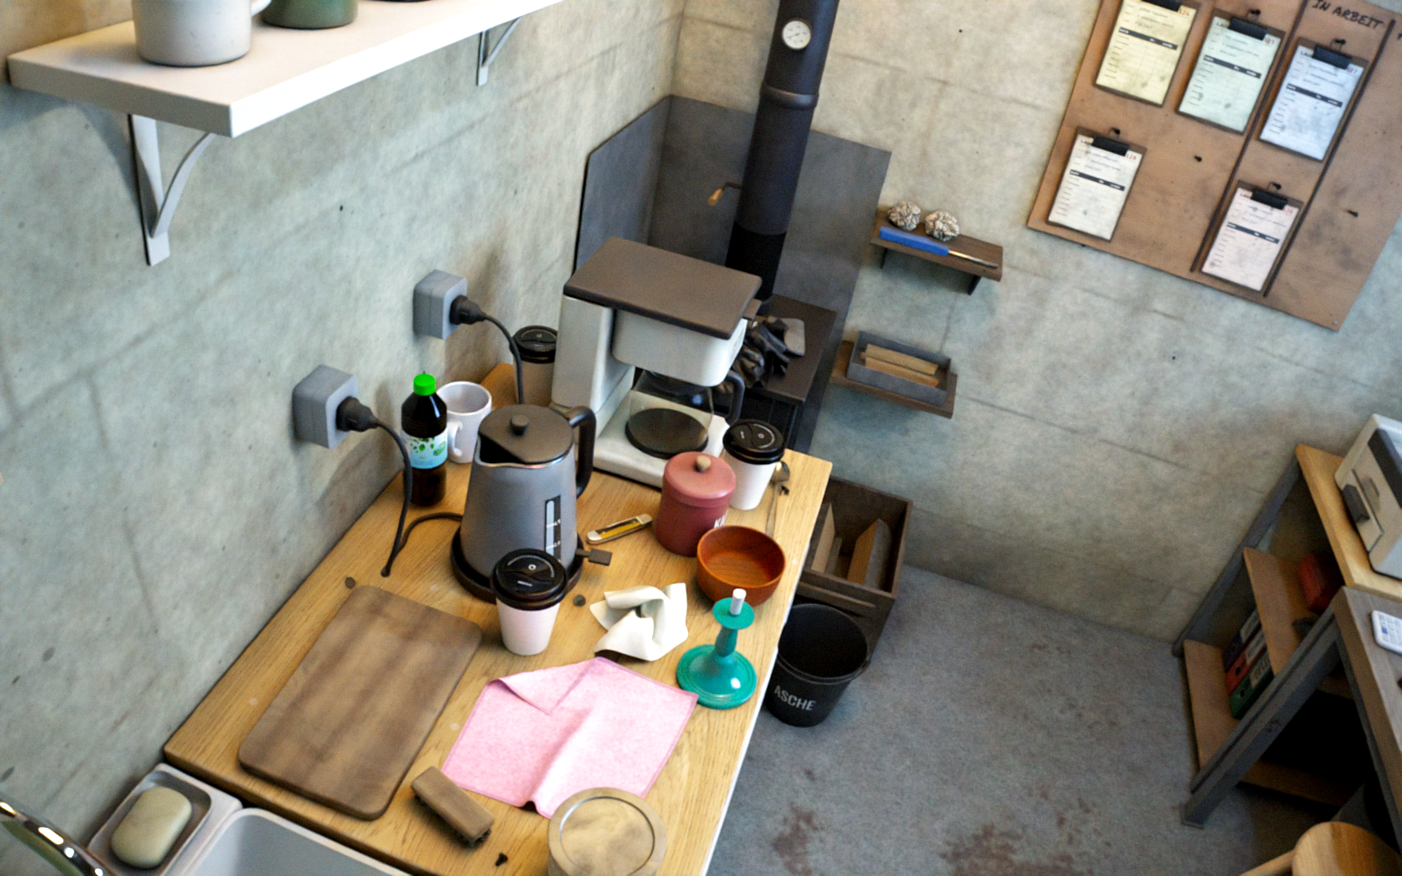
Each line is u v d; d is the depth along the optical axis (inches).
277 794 37.25
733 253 85.59
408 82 42.81
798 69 74.85
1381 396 83.29
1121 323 87.36
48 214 24.92
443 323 51.09
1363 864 62.39
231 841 36.41
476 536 47.32
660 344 53.02
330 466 47.05
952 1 76.45
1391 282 77.63
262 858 38.33
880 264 91.03
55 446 27.83
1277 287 80.57
